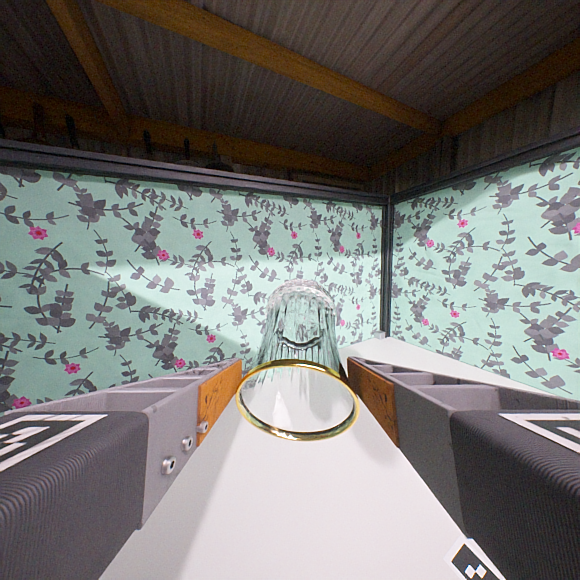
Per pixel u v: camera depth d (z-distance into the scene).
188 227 0.578
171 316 0.586
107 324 0.520
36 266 0.449
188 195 0.569
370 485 0.362
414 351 0.850
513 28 0.795
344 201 0.813
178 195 0.558
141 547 0.299
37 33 0.692
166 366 0.596
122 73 0.850
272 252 0.708
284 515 0.326
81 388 0.511
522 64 0.957
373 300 0.985
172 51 0.779
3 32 0.696
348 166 1.736
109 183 0.489
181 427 0.052
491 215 0.626
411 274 0.881
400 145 1.549
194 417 0.059
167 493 0.369
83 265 0.485
